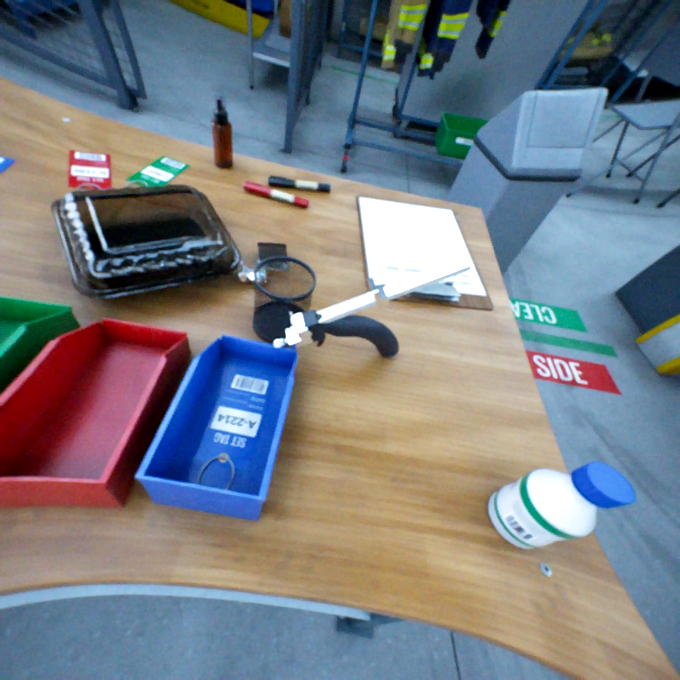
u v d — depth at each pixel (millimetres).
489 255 766
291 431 445
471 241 789
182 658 964
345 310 439
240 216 703
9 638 974
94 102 2612
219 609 1016
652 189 3259
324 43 4124
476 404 520
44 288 518
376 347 518
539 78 2850
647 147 3813
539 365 1793
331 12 4458
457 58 2783
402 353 556
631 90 4829
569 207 2925
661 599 1268
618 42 4670
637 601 1246
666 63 2689
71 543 349
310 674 980
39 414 385
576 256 2487
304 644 1005
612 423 1647
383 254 700
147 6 3857
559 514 347
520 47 2742
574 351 1899
